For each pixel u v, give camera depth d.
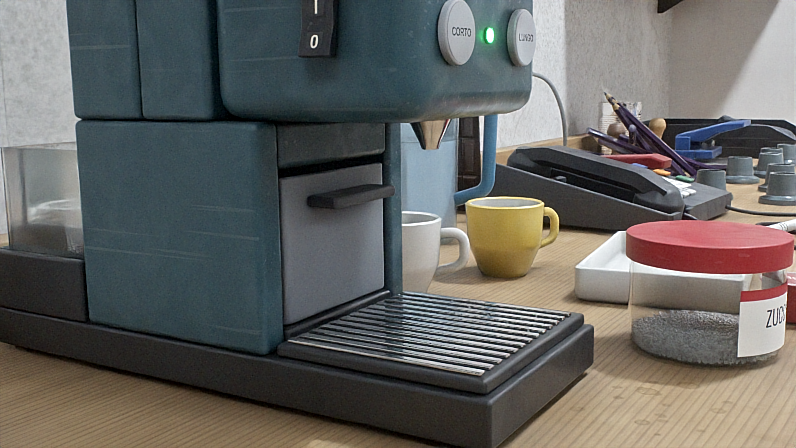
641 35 1.932
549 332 0.415
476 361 0.373
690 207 0.864
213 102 0.400
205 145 0.402
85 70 0.436
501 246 0.660
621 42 1.811
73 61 0.440
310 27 0.354
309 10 0.353
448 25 0.349
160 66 0.409
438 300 0.470
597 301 0.597
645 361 0.471
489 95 0.399
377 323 0.428
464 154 0.997
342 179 0.448
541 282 0.658
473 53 0.380
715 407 0.404
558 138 1.506
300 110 0.374
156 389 0.439
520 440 0.371
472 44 0.369
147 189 0.426
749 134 1.615
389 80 0.346
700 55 2.125
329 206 0.415
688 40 2.135
